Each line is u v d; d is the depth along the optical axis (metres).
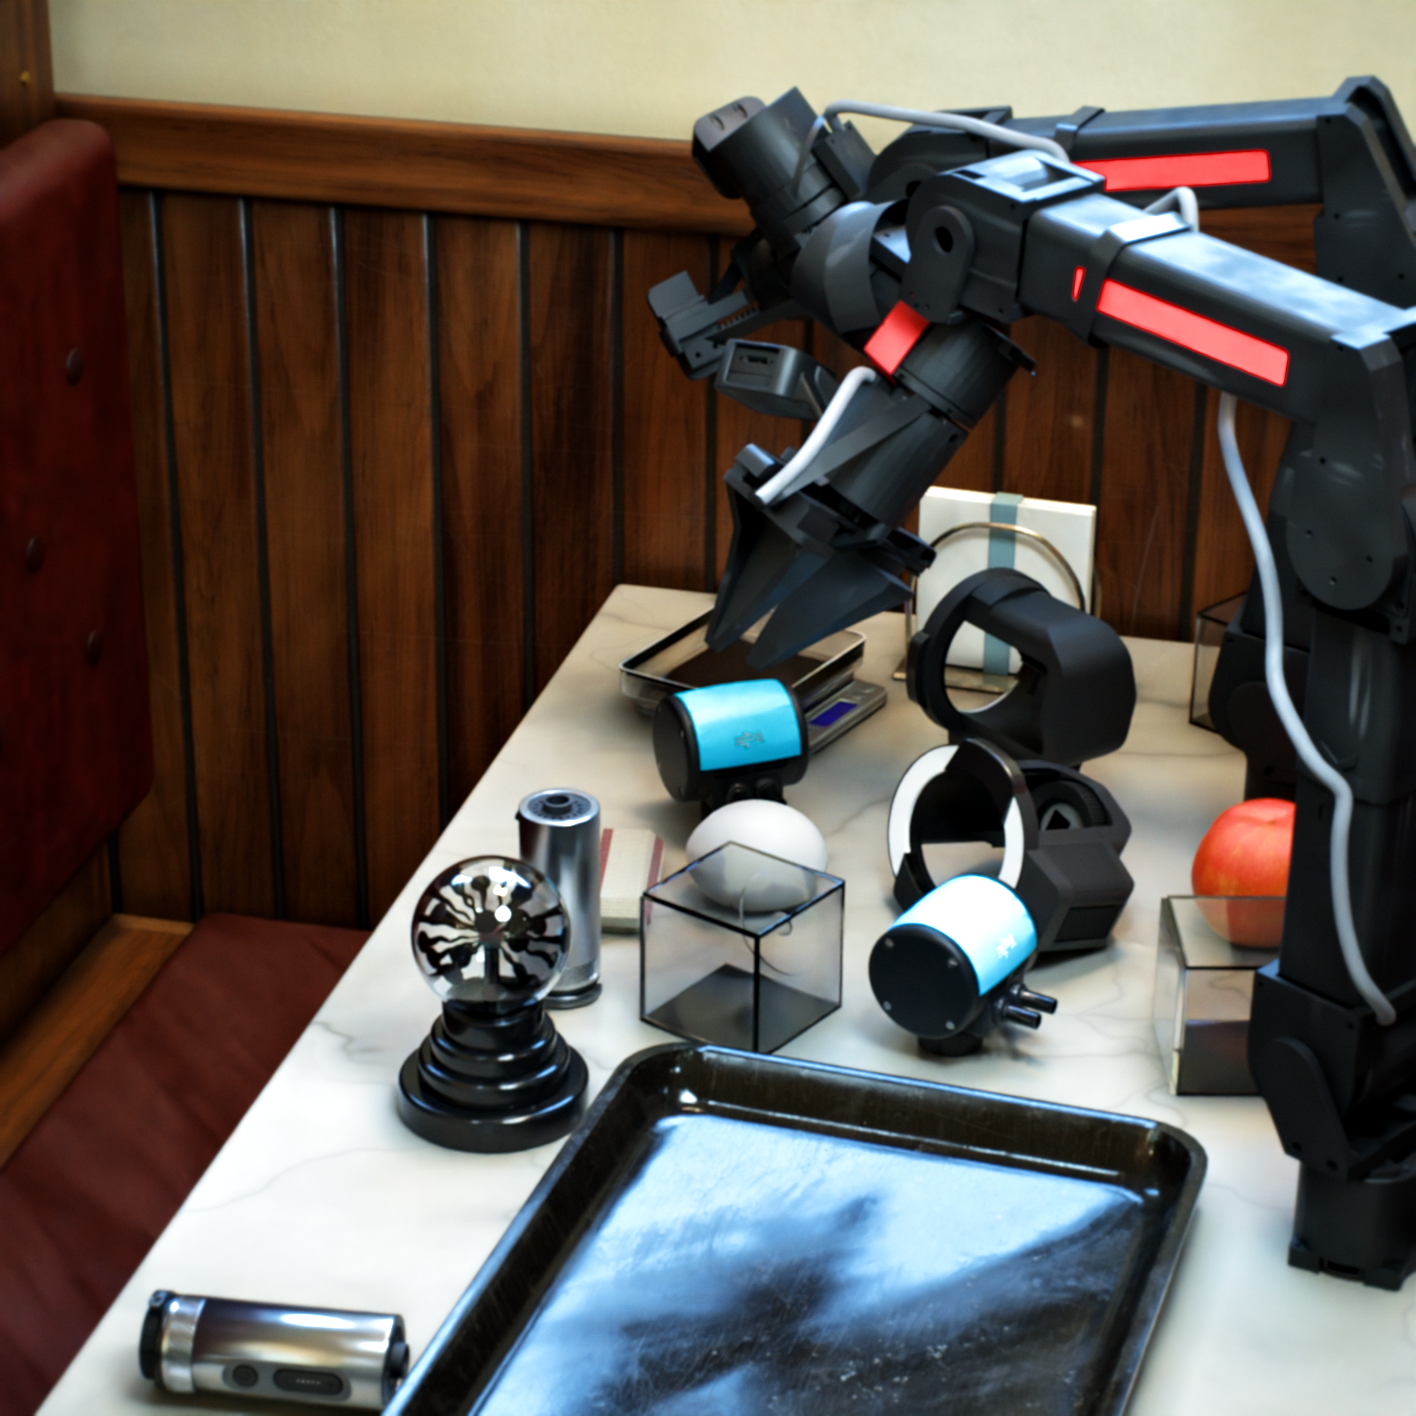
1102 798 1.968
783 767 2.033
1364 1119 1.643
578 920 1.843
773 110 1.947
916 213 1.636
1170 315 1.547
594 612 2.435
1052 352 2.279
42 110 2.331
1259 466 2.277
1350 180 1.827
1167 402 2.275
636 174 2.277
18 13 2.279
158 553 2.498
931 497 2.218
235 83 2.341
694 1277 1.632
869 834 2.056
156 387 2.444
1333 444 1.479
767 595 1.672
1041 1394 1.552
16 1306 2.086
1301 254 2.195
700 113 2.273
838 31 2.229
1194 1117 1.772
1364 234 1.836
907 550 1.756
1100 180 1.620
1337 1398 1.556
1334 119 1.817
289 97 2.336
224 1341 1.523
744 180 1.961
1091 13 2.186
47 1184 2.208
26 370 2.206
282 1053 2.358
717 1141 1.740
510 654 2.464
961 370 1.661
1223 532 2.302
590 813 1.828
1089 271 1.571
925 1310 1.610
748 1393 1.550
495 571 2.440
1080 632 2.018
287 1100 1.777
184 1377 1.528
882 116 1.929
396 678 2.493
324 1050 1.823
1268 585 1.564
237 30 2.325
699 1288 1.624
